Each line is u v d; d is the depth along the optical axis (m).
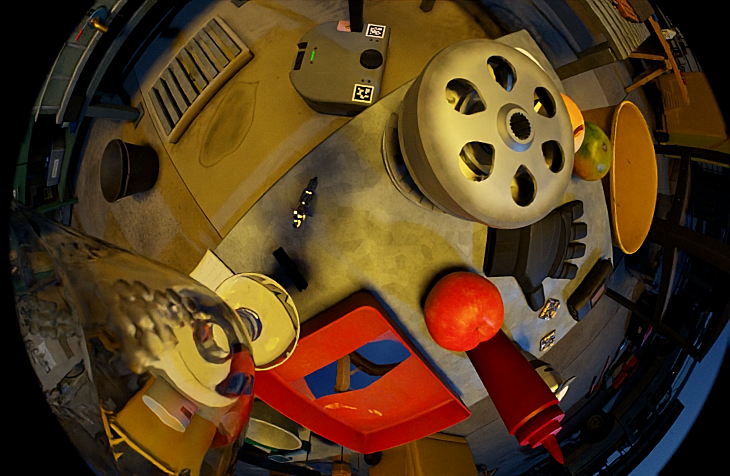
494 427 1.451
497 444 1.663
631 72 0.589
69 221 0.624
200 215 0.789
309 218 0.214
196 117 0.670
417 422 0.296
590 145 0.152
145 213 0.752
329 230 0.218
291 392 0.264
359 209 0.214
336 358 0.254
